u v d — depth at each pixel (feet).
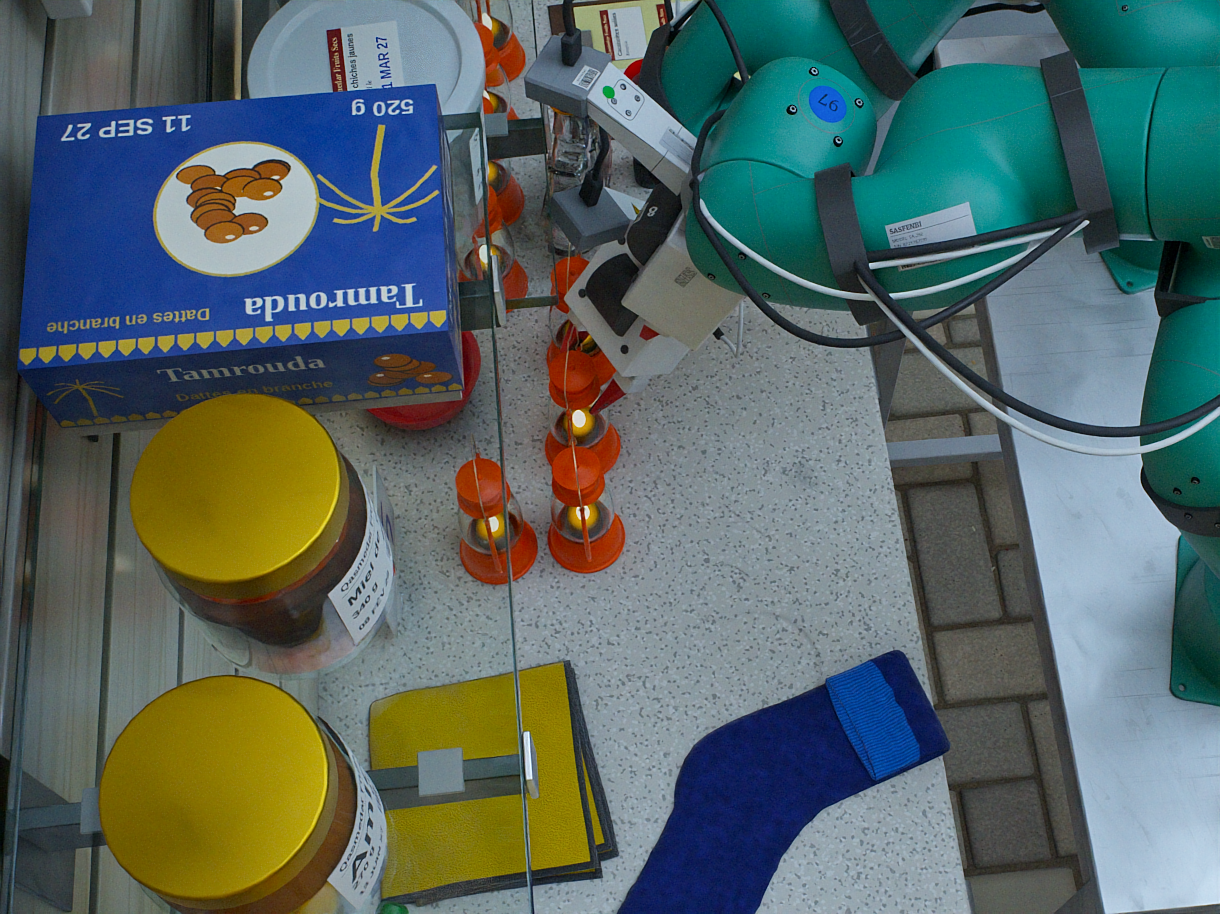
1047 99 2.391
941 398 7.320
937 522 7.054
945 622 6.852
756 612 3.769
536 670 3.671
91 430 1.967
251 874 1.461
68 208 1.905
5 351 1.955
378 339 1.842
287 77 2.638
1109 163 2.340
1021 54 4.439
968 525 7.050
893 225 2.392
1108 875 3.469
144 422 1.965
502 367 4.041
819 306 2.595
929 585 6.923
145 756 1.506
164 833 1.475
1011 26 6.507
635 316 3.451
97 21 2.469
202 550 1.597
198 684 1.537
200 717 1.523
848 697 3.638
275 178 1.928
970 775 6.563
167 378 1.865
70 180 1.922
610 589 3.788
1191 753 3.589
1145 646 3.697
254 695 1.533
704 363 4.056
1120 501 3.855
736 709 3.666
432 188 1.926
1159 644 3.699
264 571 1.588
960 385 2.228
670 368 3.622
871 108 2.647
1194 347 2.426
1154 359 2.506
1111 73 2.391
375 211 1.910
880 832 3.550
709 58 3.071
